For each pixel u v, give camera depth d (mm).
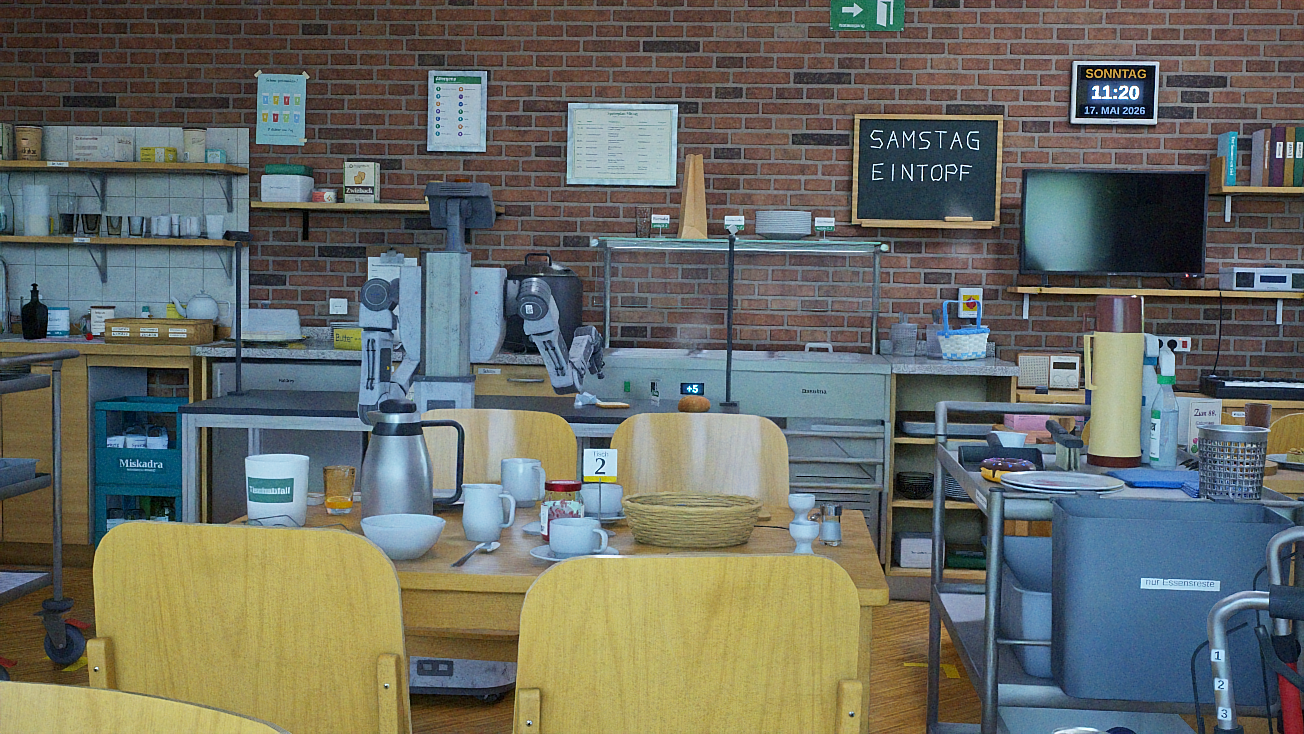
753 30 6244
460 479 2806
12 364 4129
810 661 1866
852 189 6251
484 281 4298
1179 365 6186
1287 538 1966
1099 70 6105
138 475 5969
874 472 5694
